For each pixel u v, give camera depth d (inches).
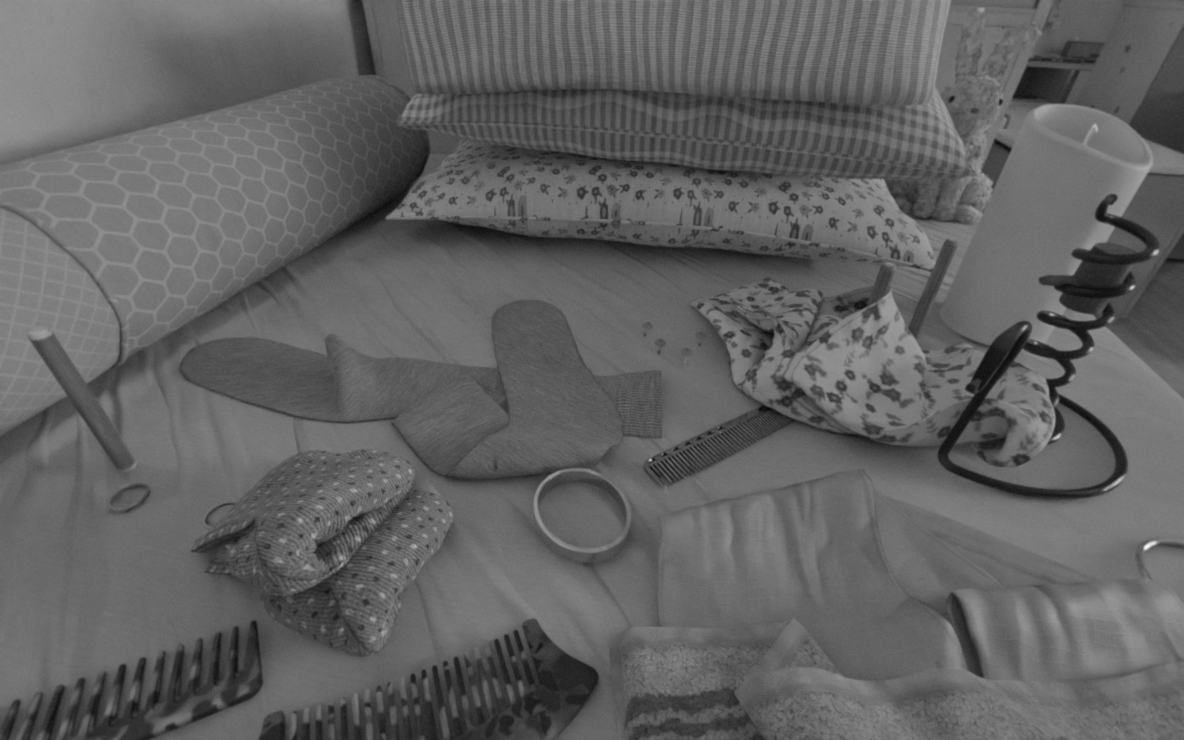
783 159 20.14
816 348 15.56
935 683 8.87
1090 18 123.01
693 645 9.91
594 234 23.67
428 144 29.69
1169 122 71.08
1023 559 12.13
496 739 8.78
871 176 19.97
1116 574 12.02
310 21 31.06
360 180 23.93
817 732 7.89
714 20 17.65
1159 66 68.25
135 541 11.78
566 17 18.36
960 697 8.68
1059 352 14.07
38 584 10.96
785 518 12.31
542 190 22.68
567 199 22.69
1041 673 9.79
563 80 19.29
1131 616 10.51
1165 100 69.87
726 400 16.46
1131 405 16.89
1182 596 11.63
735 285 22.43
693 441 14.69
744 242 22.50
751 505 12.36
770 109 19.56
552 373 16.96
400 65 35.16
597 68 18.81
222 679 9.45
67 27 19.47
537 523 12.11
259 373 16.58
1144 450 15.20
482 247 24.81
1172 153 59.83
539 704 9.21
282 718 8.94
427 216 23.76
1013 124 69.73
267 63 28.44
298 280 21.34
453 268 22.96
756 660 9.88
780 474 14.07
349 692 9.53
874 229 21.52
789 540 12.08
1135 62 72.20
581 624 10.61
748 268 23.76
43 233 13.83
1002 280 18.20
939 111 19.38
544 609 10.83
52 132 19.43
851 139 19.19
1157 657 10.21
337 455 12.60
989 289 18.59
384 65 35.33
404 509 11.64
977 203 29.39
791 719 8.11
